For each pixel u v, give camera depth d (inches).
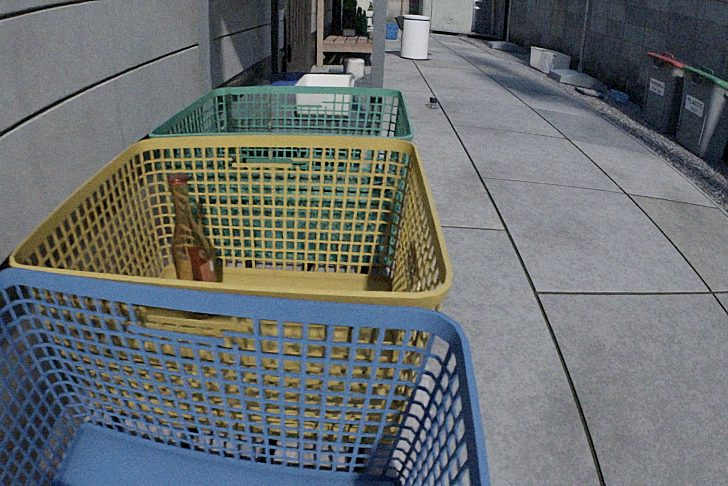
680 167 69.02
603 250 39.83
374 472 17.22
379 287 28.51
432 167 55.72
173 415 18.94
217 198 26.63
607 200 50.63
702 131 75.71
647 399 23.29
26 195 17.40
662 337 28.44
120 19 23.57
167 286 12.67
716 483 15.92
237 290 12.61
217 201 26.73
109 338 13.67
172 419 15.77
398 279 25.37
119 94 25.78
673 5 92.18
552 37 200.34
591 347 28.15
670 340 28.04
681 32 92.04
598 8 144.71
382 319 12.22
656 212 48.83
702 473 17.00
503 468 20.33
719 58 76.40
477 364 27.23
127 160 23.23
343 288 28.32
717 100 68.92
